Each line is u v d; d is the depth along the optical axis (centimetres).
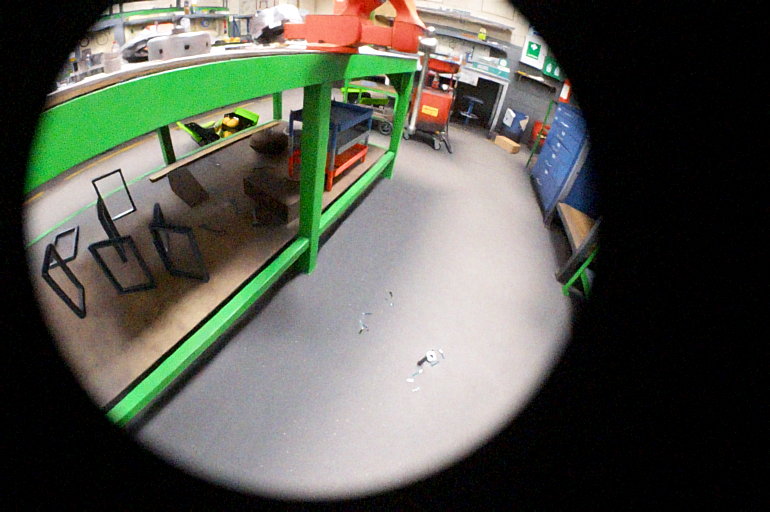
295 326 87.6
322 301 96.9
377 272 109.6
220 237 91.6
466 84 323.1
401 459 50.1
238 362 74.8
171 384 64.8
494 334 82.3
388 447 53.7
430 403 63.9
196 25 269.0
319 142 70.8
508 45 252.5
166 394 61.7
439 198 161.2
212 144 161.7
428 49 46.6
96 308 60.8
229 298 95.0
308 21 55.2
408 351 79.9
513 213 152.9
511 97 290.0
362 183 128.6
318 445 54.9
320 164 76.7
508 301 94.7
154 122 29.0
